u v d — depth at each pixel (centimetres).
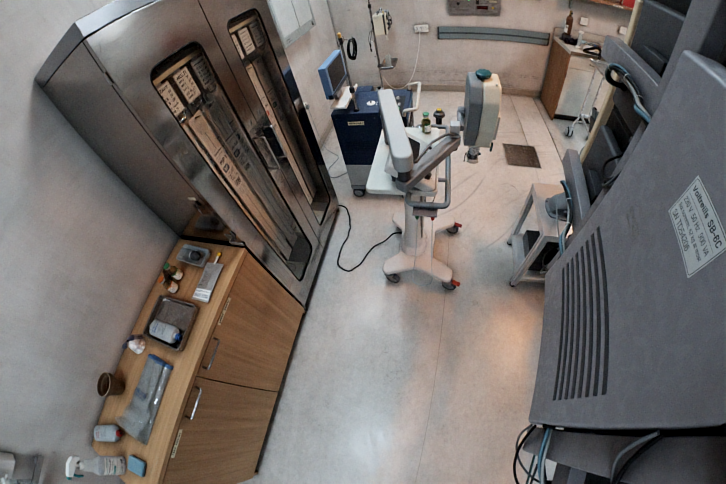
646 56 28.8
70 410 67.2
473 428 126.6
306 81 246.8
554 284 51.9
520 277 156.4
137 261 108.1
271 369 144.7
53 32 48.7
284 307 156.6
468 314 166.4
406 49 293.2
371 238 216.4
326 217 207.2
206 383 95.0
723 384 7.7
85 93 54.1
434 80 320.0
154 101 64.4
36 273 61.3
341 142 192.2
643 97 28.6
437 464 119.5
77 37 37.5
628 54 31.2
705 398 8.9
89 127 67.8
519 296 164.2
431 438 128.9
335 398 153.2
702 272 12.9
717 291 10.7
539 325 149.9
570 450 27.8
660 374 15.2
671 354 14.6
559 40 205.5
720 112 10.2
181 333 98.1
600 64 164.6
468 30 249.4
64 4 47.6
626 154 31.8
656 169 21.3
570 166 65.2
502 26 233.2
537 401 42.1
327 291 197.6
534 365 137.3
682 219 16.4
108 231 92.3
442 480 113.4
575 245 44.7
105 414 80.4
